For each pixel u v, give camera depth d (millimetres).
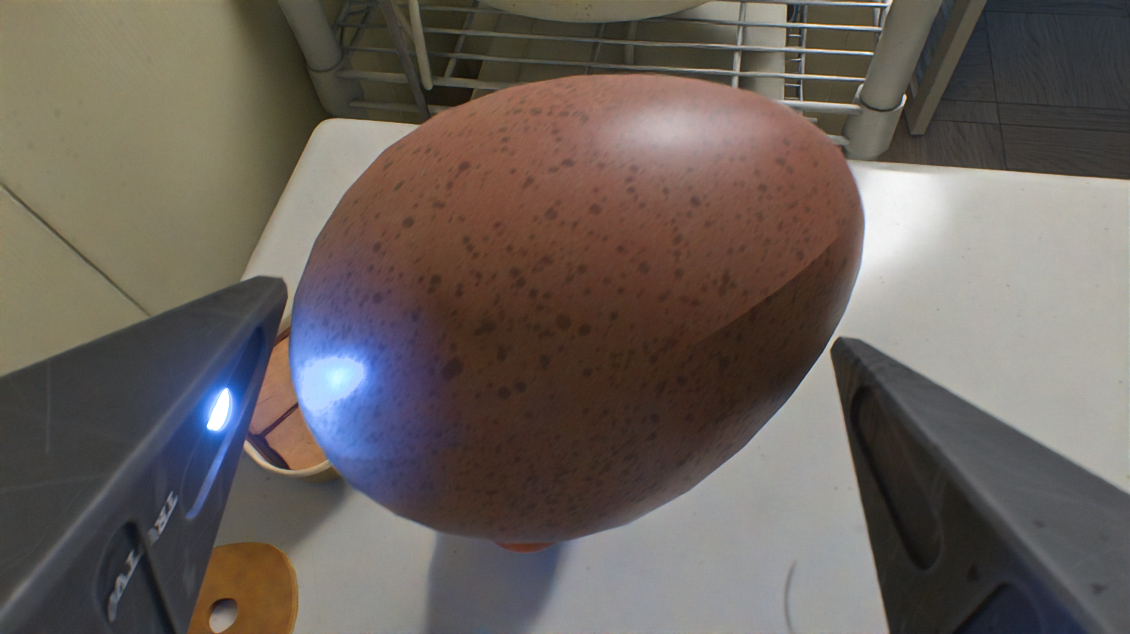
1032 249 311
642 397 74
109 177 379
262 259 343
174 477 68
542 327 71
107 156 376
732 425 82
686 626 246
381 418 77
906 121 1583
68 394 68
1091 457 264
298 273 337
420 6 546
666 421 76
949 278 307
